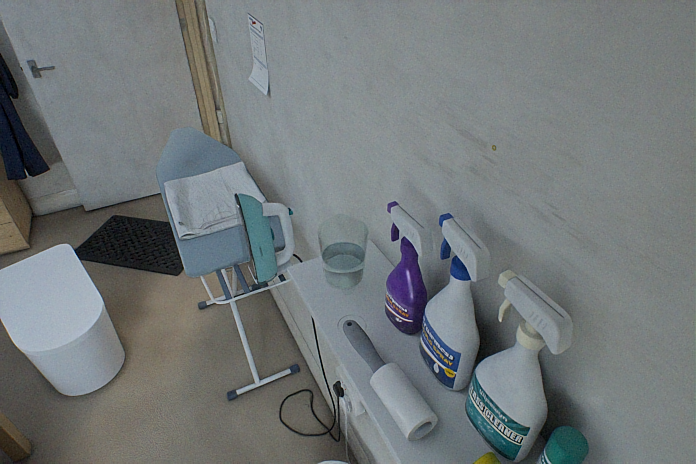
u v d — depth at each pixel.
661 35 0.337
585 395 0.523
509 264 0.581
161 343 2.164
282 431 1.804
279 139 1.419
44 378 2.006
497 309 0.633
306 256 1.539
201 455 1.727
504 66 0.491
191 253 1.347
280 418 1.842
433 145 0.660
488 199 0.582
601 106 0.400
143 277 2.539
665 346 0.410
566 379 0.545
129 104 2.806
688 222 0.360
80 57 2.542
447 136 0.622
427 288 0.807
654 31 0.341
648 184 0.381
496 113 0.523
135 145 2.965
